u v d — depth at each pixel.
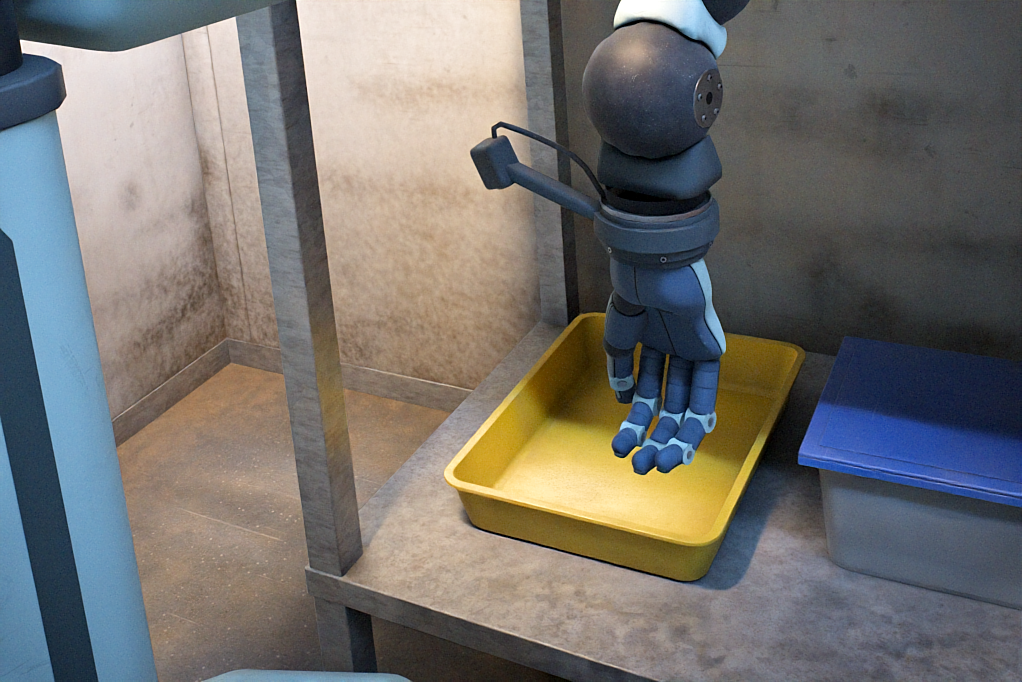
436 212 1.725
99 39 0.519
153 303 1.848
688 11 0.612
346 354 1.884
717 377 0.686
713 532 1.064
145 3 0.498
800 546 1.127
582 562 1.132
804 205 1.454
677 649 1.017
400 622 1.114
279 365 1.957
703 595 1.076
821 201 1.443
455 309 1.756
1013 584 1.057
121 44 0.520
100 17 0.510
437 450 1.328
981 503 1.164
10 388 0.477
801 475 1.230
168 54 1.844
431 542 1.178
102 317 1.758
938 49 1.330
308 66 1.765
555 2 1.478
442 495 1.249
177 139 1.873
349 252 1.824
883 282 1.433
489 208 1.678
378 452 1.726
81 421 0.507
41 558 0.497
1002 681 0.956
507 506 1.151
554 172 1.518
